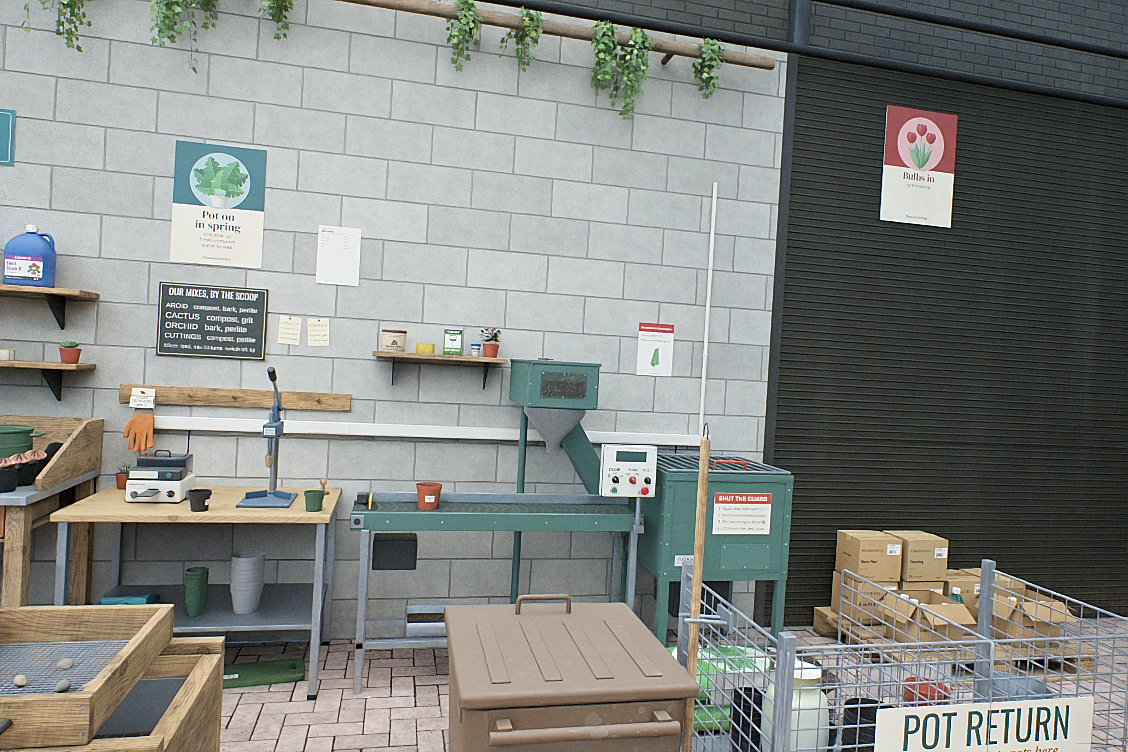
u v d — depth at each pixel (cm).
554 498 371.2
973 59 476.1
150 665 168.1
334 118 378.8
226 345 368.7
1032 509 483.7
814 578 448.5
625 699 156.6
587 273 411.3
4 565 287.2
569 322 409.7
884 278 454.1
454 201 393.7
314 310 379.0
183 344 364.2
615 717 156.8
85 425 335.6
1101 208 490.0
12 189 347.0
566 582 413.2
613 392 416.5
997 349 474.2
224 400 368.3
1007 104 471.1
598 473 387.7
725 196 428.9
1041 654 383.2
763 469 392.5
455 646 173.9
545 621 193.9
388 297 387.2
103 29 353.9
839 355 448.5
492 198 398.2
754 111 431.6
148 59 358.6
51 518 292.2
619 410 417.6
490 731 150.7
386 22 383.4
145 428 353.9
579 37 390.6
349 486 385.2
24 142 347.6
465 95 393.5
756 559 362.2
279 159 373.3
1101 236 490.6
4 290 329.8
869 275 451.7
